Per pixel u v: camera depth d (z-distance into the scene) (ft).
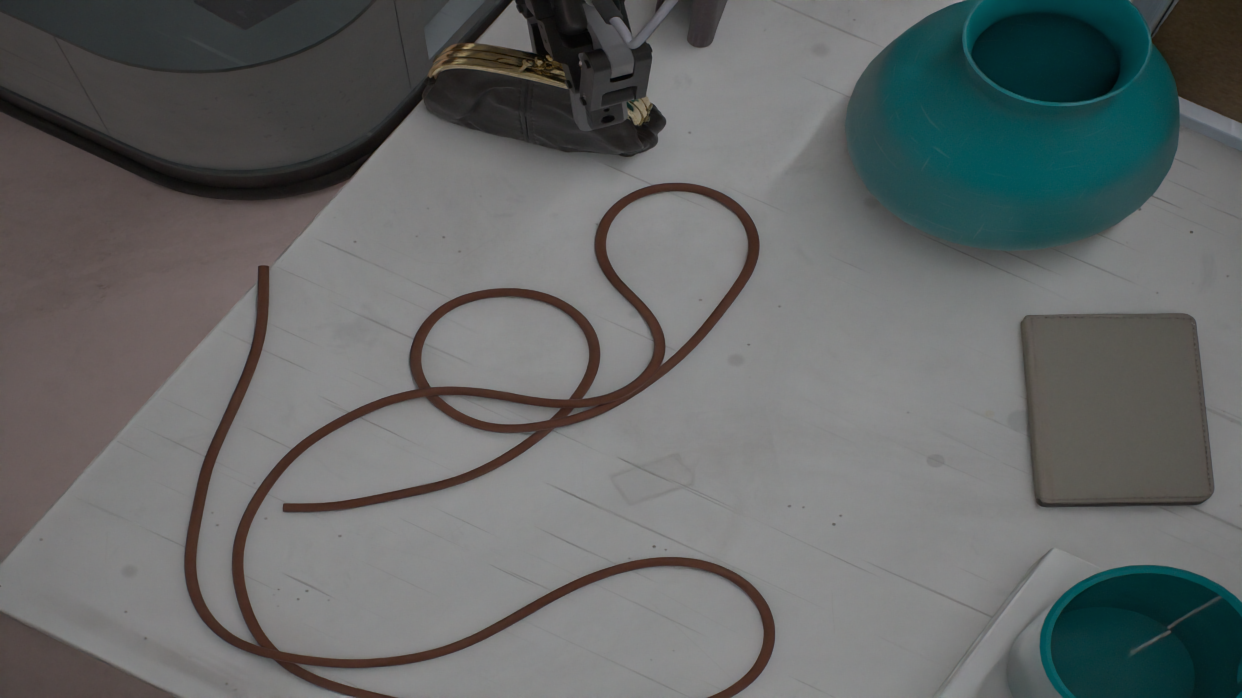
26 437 6.298
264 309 3.865
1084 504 3.777
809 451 3.812
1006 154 3.484
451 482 3.771
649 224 3.938
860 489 3.792
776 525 3.771
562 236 3.930
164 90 5.772
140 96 5.859
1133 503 3.778
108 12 5.637
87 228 6.496
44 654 6.106
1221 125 3.960
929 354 3.868
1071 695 3.208
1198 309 3.899
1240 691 3.219
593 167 3.971
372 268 3.907
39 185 6.536
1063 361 3.828
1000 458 3.811
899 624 3.720
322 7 5.648
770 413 3.832
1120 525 3.777
